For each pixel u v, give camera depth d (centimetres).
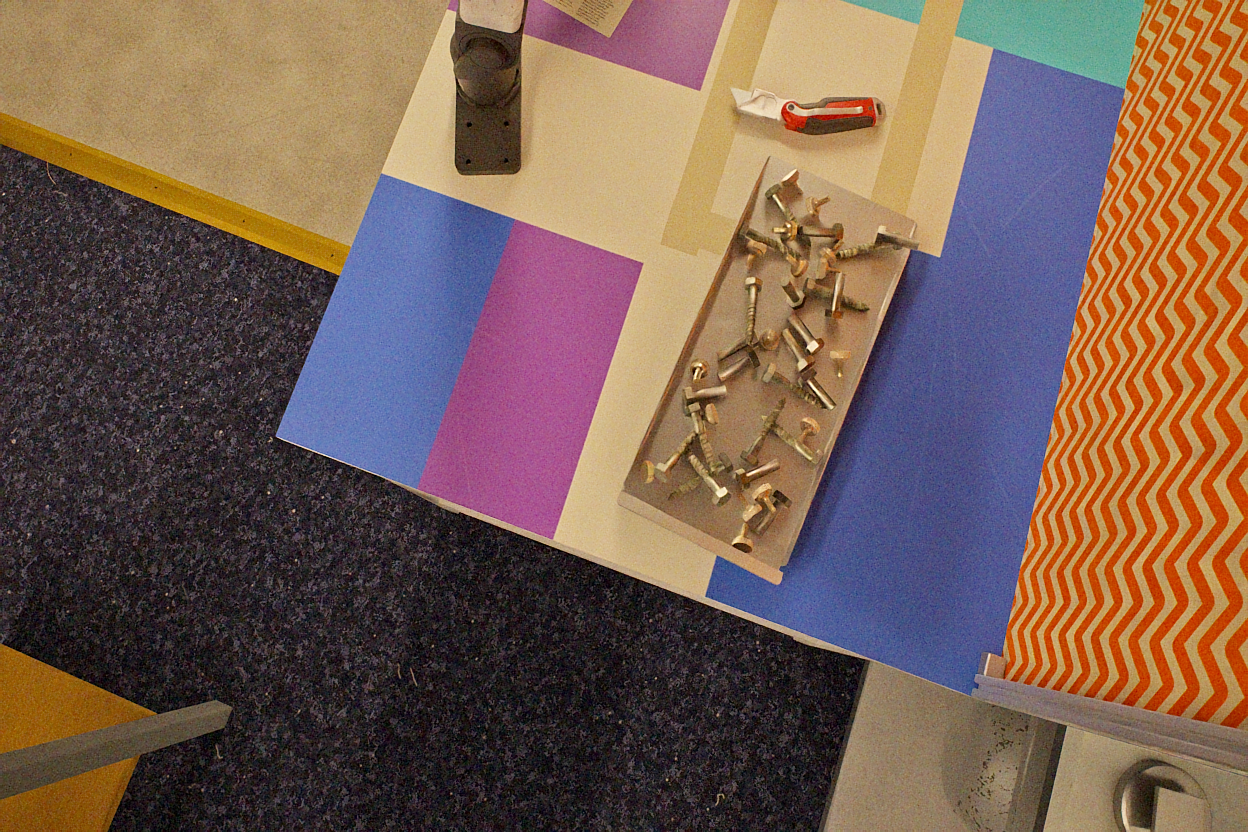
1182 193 74.7
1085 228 90.7
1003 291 89.4
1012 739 118.3
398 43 185.6
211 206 177.7
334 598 161.7
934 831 137.8
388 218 91.6
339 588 162.1
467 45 82.8
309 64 184.8
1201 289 67.2
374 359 88.4
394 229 91.3
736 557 80.2
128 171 179.4
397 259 90.6
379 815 153.8
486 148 92.0
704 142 93.1
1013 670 78.6
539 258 90.5
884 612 82.8
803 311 89.0
